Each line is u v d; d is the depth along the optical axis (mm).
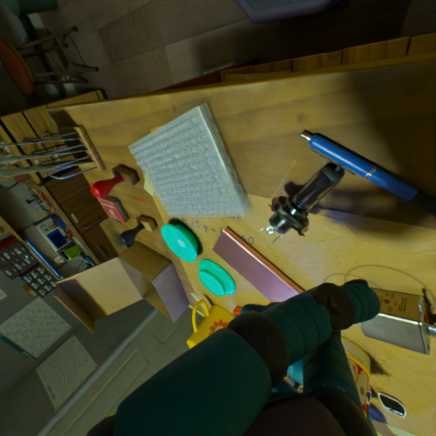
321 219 222
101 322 2667
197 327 505
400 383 287
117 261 608
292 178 216
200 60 1157
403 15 669
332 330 82
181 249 427
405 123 143
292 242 264
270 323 72
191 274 528
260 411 55
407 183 161
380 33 718
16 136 1428
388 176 160
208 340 68
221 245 348
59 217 1754
